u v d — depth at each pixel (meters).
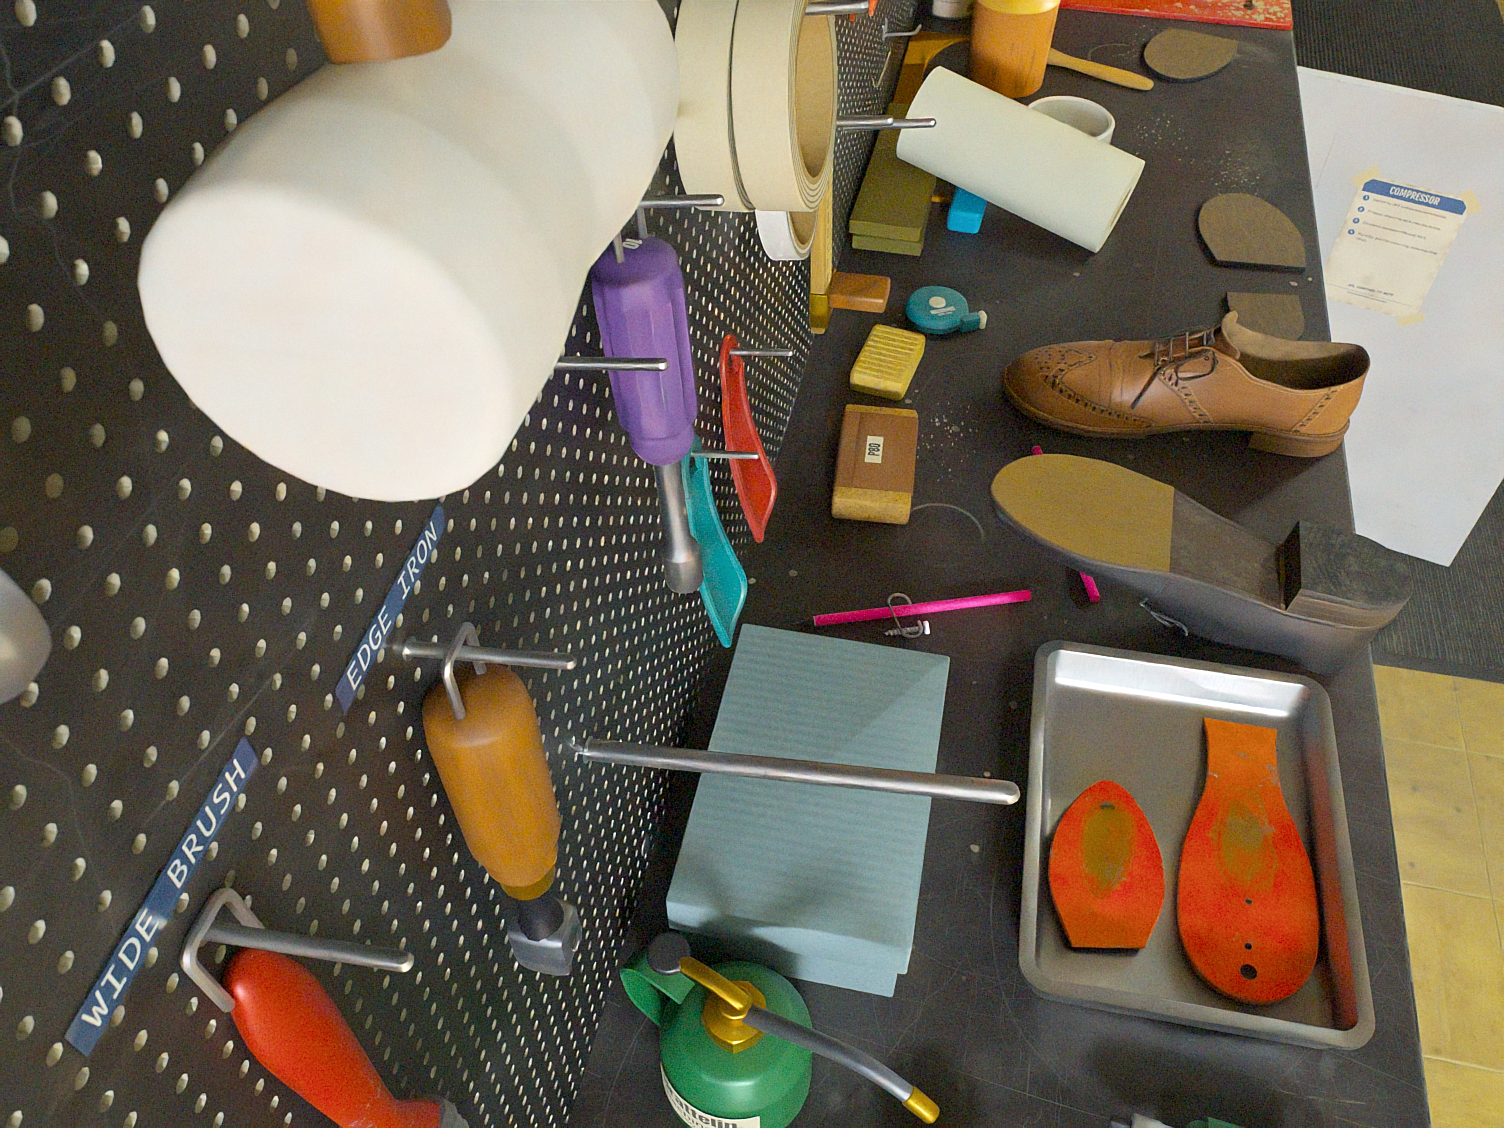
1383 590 0.811
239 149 0.169
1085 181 1.147
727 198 0.562
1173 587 0.823
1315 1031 0.671
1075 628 0.900
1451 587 2.038
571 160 0.196
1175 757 0.823
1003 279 1.182
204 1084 0.292
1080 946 0.729
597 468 0.523
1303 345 1.009
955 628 0.901
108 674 0.233
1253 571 0.832
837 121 0.721
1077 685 0.858
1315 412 0.984
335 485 0.197
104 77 0.207
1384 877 0.769
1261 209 1.250
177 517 0.246
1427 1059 1.537
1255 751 0.816
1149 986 0.719
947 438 1.035
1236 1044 0.701
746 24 0.517
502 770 0.379
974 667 0.877
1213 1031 0.706
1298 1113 0.676
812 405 1.063
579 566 0.520
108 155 0.211
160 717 0.251
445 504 0.374
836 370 1.094
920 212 1.199
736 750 0.743
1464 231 1.564
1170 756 0.823
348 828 0.345
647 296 0.458
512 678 0.381
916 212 1.199
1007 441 1.032
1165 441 1.032
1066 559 0.826
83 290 0.210
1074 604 0.915
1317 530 0.837
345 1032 0.331
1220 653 0.885
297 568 0.295
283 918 0.316
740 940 0.694
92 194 0.208
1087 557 0.812
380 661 0.348
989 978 0.727
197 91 0.231
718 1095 0.626
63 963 0.237
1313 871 0.763
